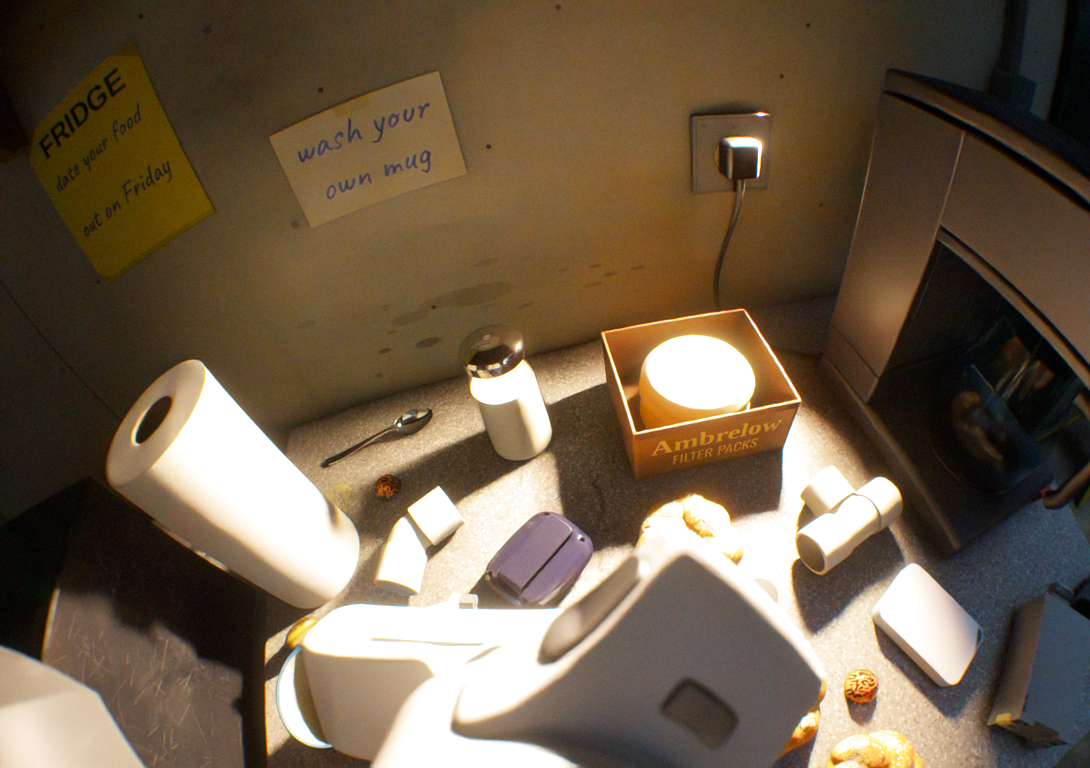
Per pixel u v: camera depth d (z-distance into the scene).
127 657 0.238
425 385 0.542
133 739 0.208
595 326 0.526
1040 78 0.237
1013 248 0.175
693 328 0.451
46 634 0.165
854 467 0.398
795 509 0.385
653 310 0.522
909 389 0.396
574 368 0.516
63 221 0.220
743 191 0.379
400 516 0.437
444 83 0.278
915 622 0.292
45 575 0.193
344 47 0.229
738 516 0.390
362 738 0.147
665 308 0.523
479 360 0.353
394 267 0.408
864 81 0.300
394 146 0.311
